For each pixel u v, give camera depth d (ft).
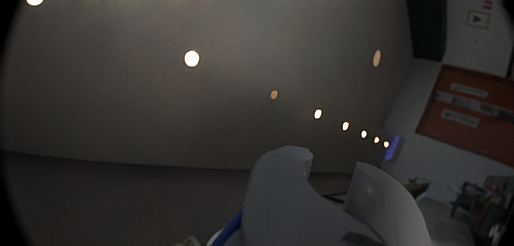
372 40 9.738
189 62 3.458
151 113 3.302
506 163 9.735
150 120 3.322
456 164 11.201
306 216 0.262
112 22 2.616
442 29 11.546
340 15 7.530
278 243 0.219
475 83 12.013
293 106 5.591
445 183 11.159
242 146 4.799
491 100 10.880
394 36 11.424
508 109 10.110
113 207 2.221
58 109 2.480
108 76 2.771
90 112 2.741
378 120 13.398
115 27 2.656
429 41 12.803
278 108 5.226
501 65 11.495
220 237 0.292
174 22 3.132
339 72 8.577
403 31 12.186
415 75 14.346
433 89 13.335
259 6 5.222
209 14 4.471
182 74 3.448
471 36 12.882
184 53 3.366
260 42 5.566
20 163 2.110
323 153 7.470
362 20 8.643
